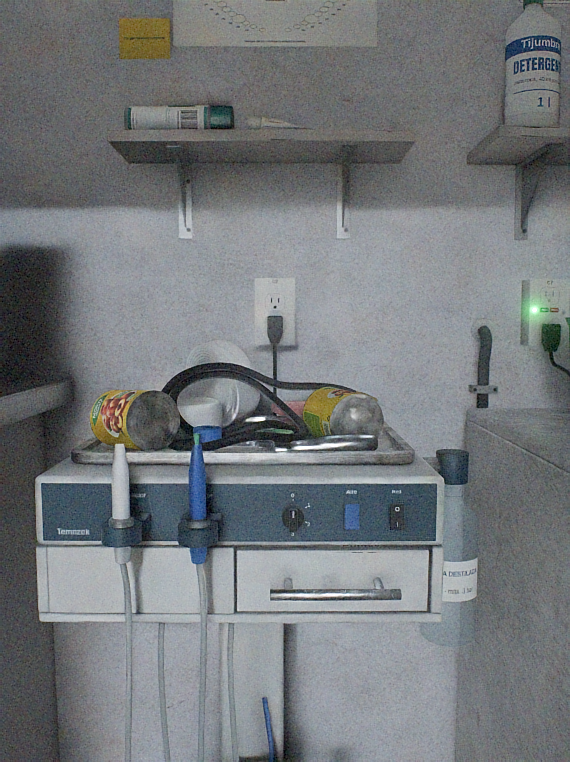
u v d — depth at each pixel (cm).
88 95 117.3
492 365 121.7
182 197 114.6
